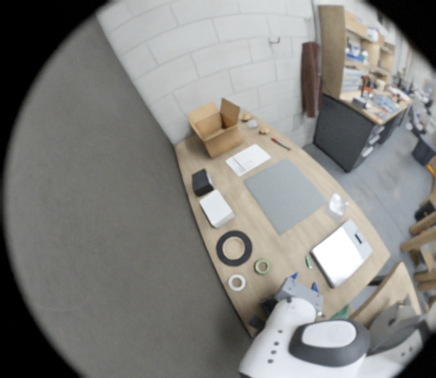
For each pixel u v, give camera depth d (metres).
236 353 0.214
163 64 0.494
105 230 0.142
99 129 0.184
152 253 0.227
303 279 0.405
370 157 1.449
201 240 0.548
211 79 0.707
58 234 0.062
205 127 0.848
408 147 1.303
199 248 0.479
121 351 0.051
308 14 0.326
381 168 1.324
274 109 1.107
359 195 1.269
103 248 0.124
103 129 0.199
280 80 0.879
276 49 0.628
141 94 0.570
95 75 0.152
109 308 0.081
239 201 0.607
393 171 1.240
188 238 0.437
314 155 1.672
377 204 1.148
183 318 0.184
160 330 0.124
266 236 0.511
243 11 0.325
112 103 0.252
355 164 1.241
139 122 0.445
